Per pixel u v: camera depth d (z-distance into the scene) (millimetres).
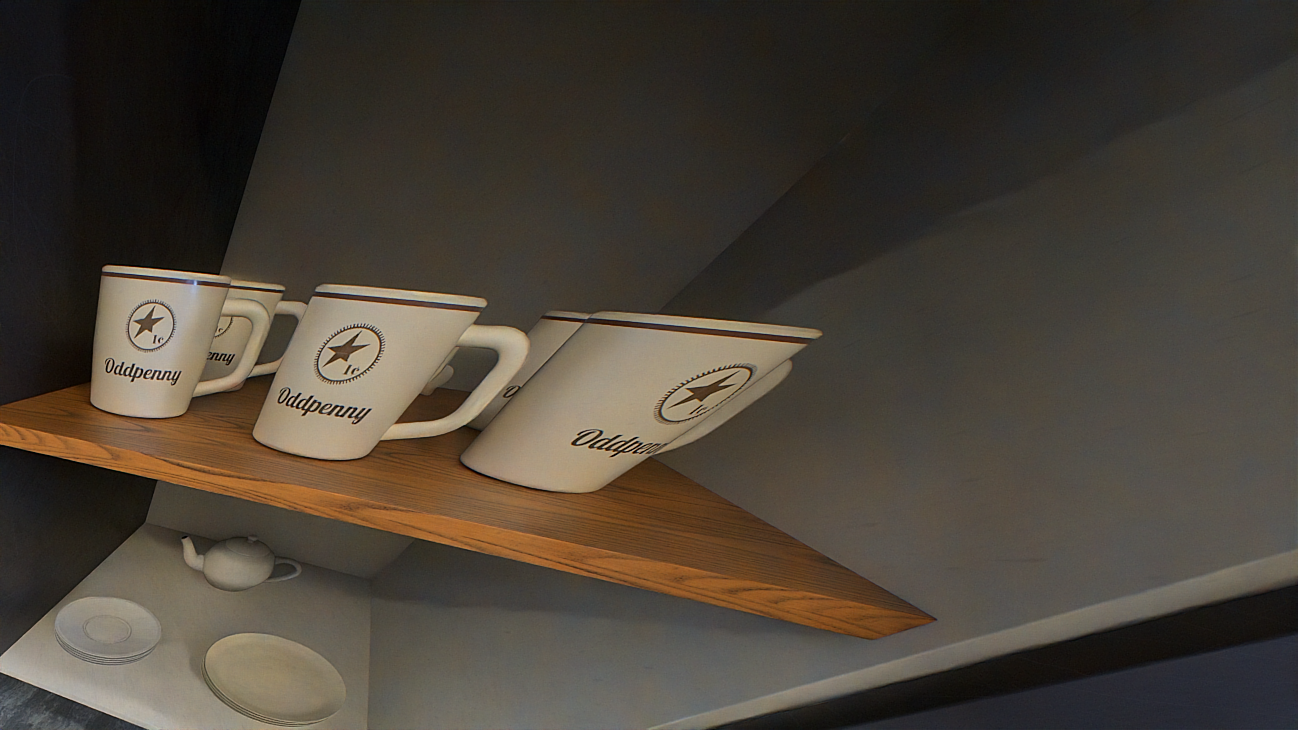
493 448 252
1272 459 124
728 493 265
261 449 270
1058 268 185
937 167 255
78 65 223
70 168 252
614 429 212
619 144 373
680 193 378
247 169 463
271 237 505
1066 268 183
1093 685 138
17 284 263
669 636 251
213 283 241
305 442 253
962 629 157
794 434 248
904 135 286
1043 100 224
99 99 245
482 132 395
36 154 228
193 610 679
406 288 491
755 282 336
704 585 185
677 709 227
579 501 238
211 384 304
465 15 357
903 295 235
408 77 390
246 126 413
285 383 243
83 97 235
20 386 315
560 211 411
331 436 245
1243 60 169
